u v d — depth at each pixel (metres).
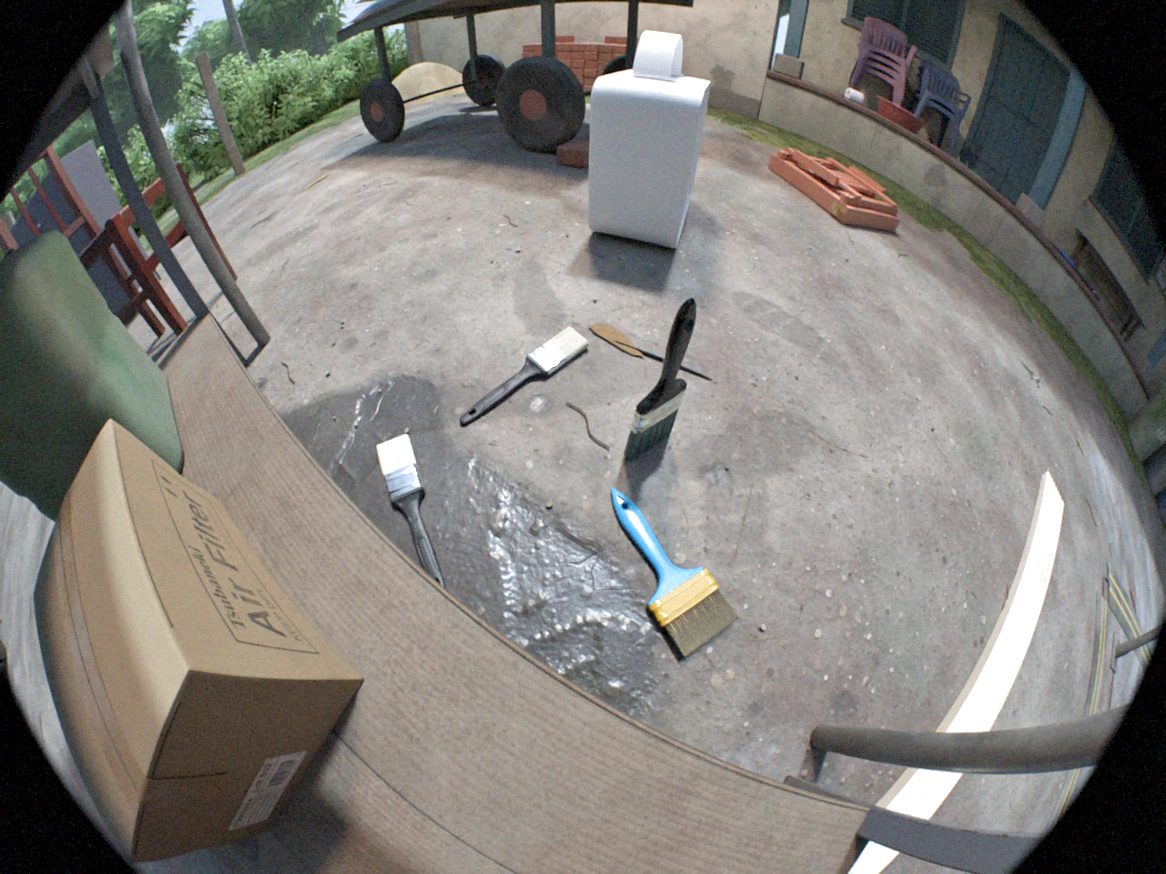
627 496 0.476
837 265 0.807
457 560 0.430
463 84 1.565
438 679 0.225
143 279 0.390
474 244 0.790
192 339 0.437
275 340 0.647
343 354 0.613
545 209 0.880
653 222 0.699
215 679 0.091
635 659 0.371
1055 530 0.350
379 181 1.104
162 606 0.089
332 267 0.782
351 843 0.136
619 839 0.160
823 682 0.335
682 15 1.488
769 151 1.393
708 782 0.182
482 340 0.620
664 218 0.683
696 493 0.477
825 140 1.715
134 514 0.113
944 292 0.830
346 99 3.806
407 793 0.173
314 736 0.171
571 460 0.503
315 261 0.810
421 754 0.192
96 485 0.111
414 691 0.219
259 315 0.703
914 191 1.521
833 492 0.472
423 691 0.219
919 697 0.292
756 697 0.337
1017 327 0.819
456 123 1.556
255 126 2.325
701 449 0.512
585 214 0.863
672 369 0.371
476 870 0.139
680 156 0.561
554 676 0.230
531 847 0.155
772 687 0.341
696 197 0.954
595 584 0.418
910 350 0.647
